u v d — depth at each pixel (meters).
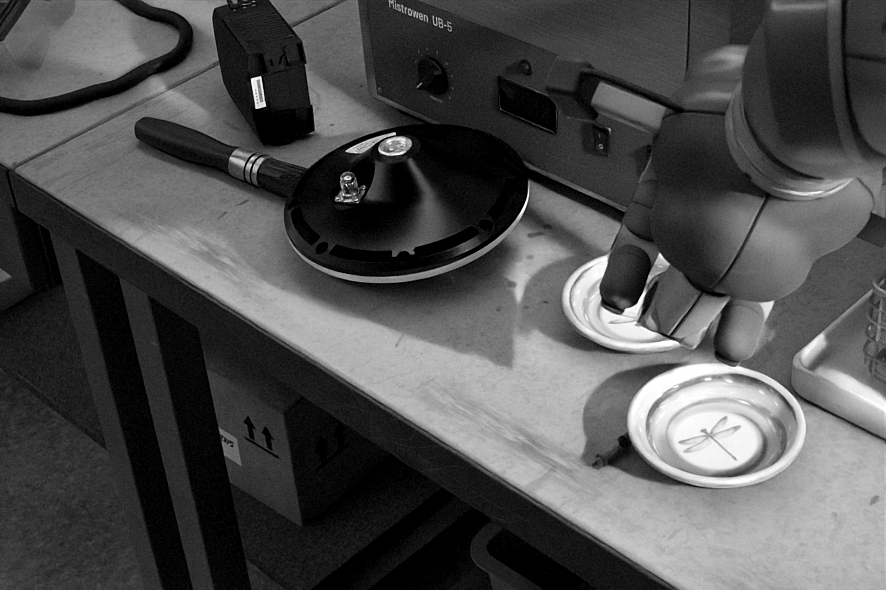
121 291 1.310
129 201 1.093
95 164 1.137
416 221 0.966
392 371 0.922
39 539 2.111
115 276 1.298
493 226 0.965
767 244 0.634
